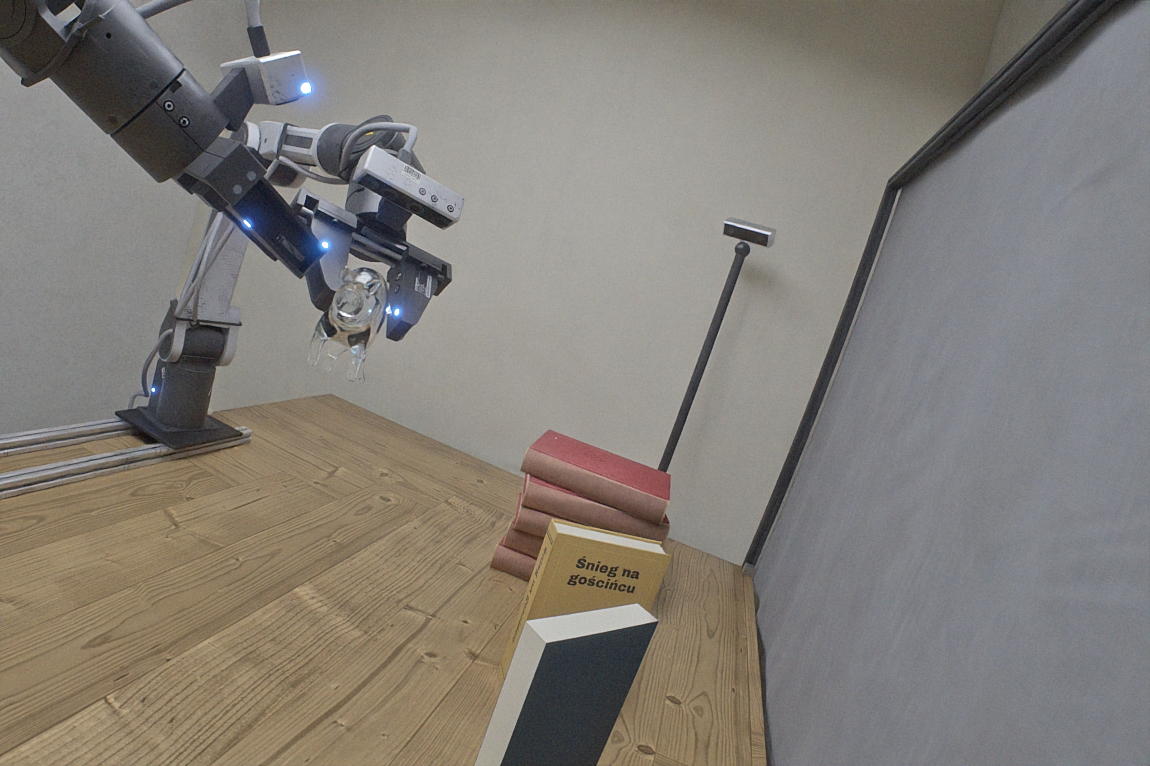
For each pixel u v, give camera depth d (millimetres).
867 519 615
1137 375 267
